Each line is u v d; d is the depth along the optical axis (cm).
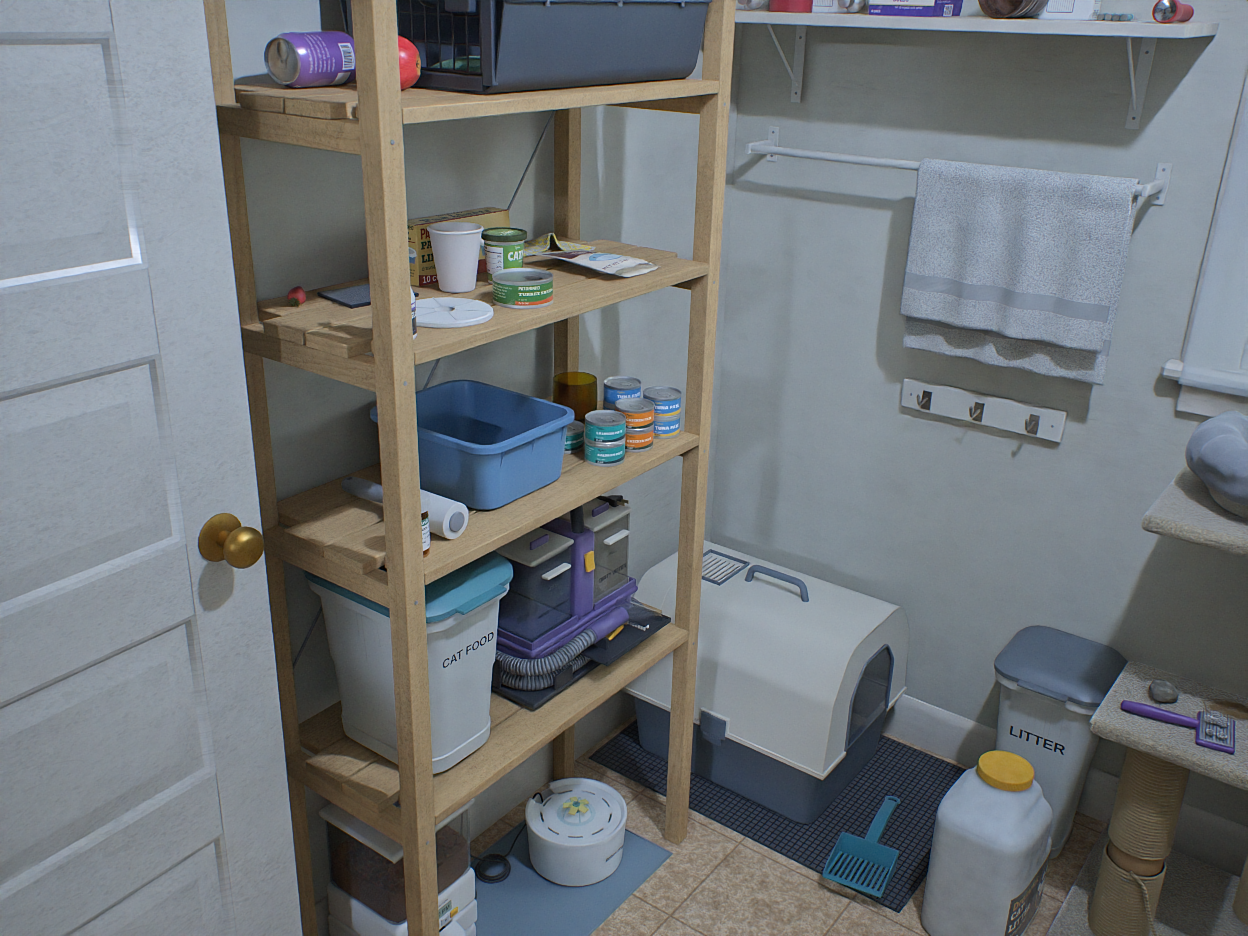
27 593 126.2
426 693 155.6
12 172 113.6
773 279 253.2
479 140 186.7
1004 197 206.8
